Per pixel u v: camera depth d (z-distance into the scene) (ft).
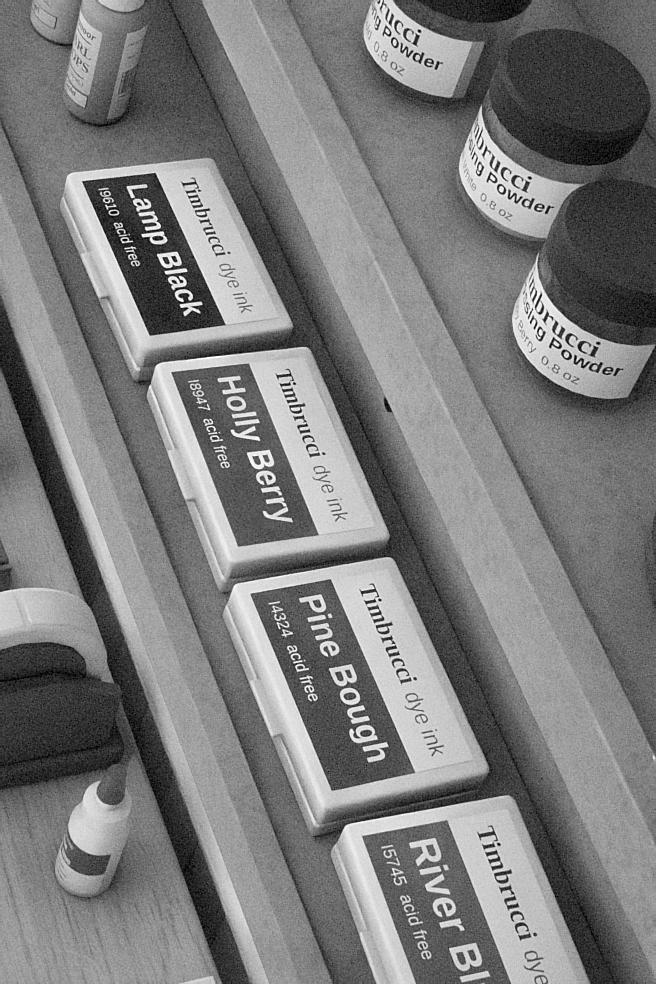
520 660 1.947
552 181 2.118
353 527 2.872
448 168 2.235
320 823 2.654
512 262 2.178
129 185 3.133
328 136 2.181
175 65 3.405
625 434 2.080
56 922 3.696
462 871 2.612
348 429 3.062
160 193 3.139
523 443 2.044
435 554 2.925
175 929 3.740
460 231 2.186
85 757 3.822
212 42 3.356
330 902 2.628
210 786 2.696
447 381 2.030
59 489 4.495
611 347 2.015
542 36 2.143
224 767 2.670
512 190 2.140
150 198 3.128
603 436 2.072
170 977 3.687
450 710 2.741
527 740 2.769
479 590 1.998
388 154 2.226
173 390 2.935
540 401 2.079
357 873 2.588
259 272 3.096
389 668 2.756
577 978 2.566
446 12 2.182
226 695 2.762
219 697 2.726
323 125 2.189
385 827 2.623
